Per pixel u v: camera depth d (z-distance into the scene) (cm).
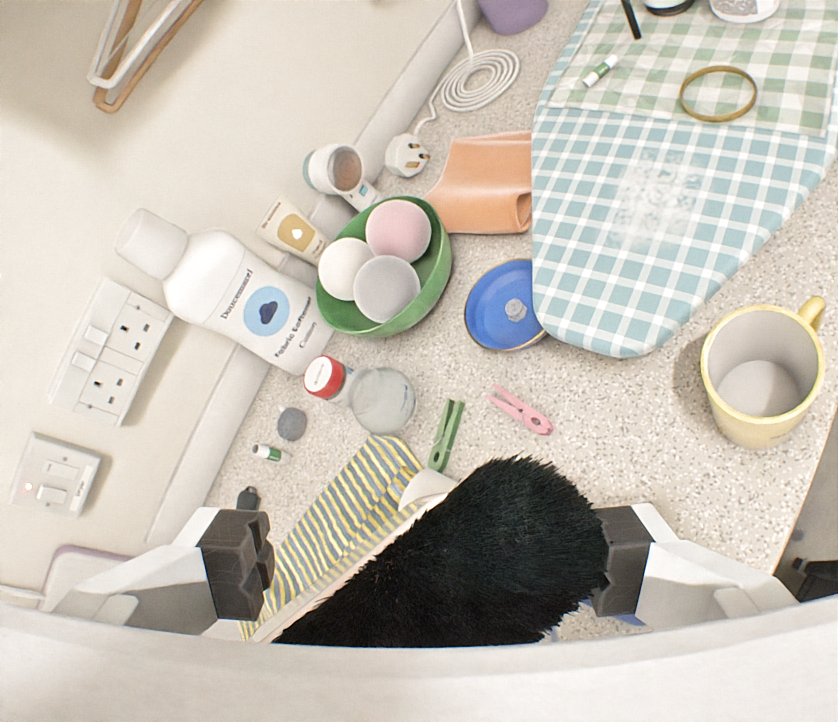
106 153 44.9
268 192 61.1
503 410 48.2
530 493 8.9
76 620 5.4
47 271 43.9
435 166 66.2
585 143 43.5
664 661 5.1
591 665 5.2
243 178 57.9
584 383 45.1
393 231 52.4
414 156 65.7
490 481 9.1
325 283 55.6
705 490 36.6
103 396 49.3
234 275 51.4
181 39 46.3
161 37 44.6
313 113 61.9
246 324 54.7
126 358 50.3
